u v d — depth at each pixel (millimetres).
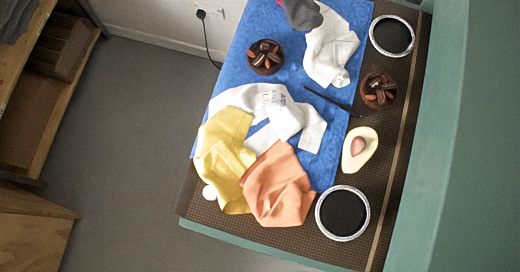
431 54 738
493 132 527
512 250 477
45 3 1369
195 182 828
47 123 1652
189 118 1759
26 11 1347
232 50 914
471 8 587
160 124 1757
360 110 856
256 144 837
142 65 1843
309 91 869
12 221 1131
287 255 780
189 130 1743
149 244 1609
